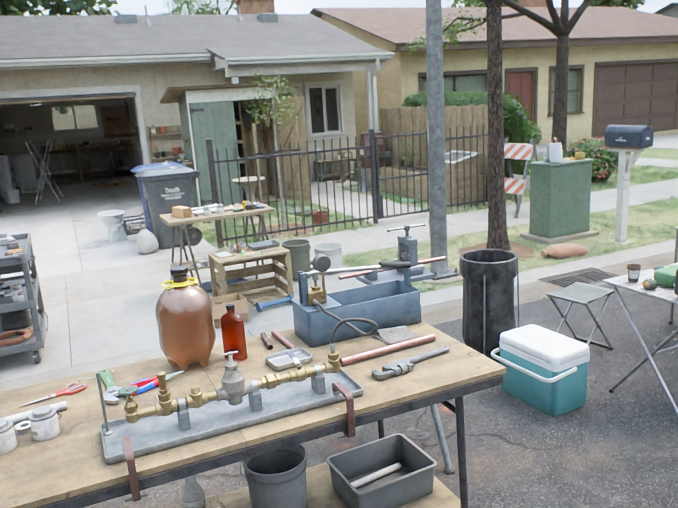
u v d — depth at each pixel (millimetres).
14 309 4381
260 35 13517
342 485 2354
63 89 11416
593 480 2841
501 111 6476
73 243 8754
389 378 2065
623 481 2820
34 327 4465
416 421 3450
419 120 11240
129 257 7698
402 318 2502
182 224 5684
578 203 7219
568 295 4082
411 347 2305
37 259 7912
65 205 12506
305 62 11667
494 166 6624
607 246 6833
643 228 7369
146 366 2288
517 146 8568
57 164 17031
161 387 1777
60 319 5522
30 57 10740
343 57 11866
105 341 4920
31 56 10799
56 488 1574
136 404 1758
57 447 1768
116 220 8680
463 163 9163
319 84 13435
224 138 10542
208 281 6291
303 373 1947
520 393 3603
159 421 1870
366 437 3321
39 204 12891
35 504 1532
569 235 7227
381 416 1910
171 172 7794
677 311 4815
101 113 17203
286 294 5756
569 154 10877
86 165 17339
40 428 1800
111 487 1600
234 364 1851
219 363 2273
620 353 4141
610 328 4569
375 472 2500
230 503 2414
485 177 9678
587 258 6364
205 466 1698
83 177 16809
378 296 2652
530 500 2732
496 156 6582
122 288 6366
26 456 1732
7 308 4361
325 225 8445
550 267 6135
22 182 14896
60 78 11382
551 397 3385
